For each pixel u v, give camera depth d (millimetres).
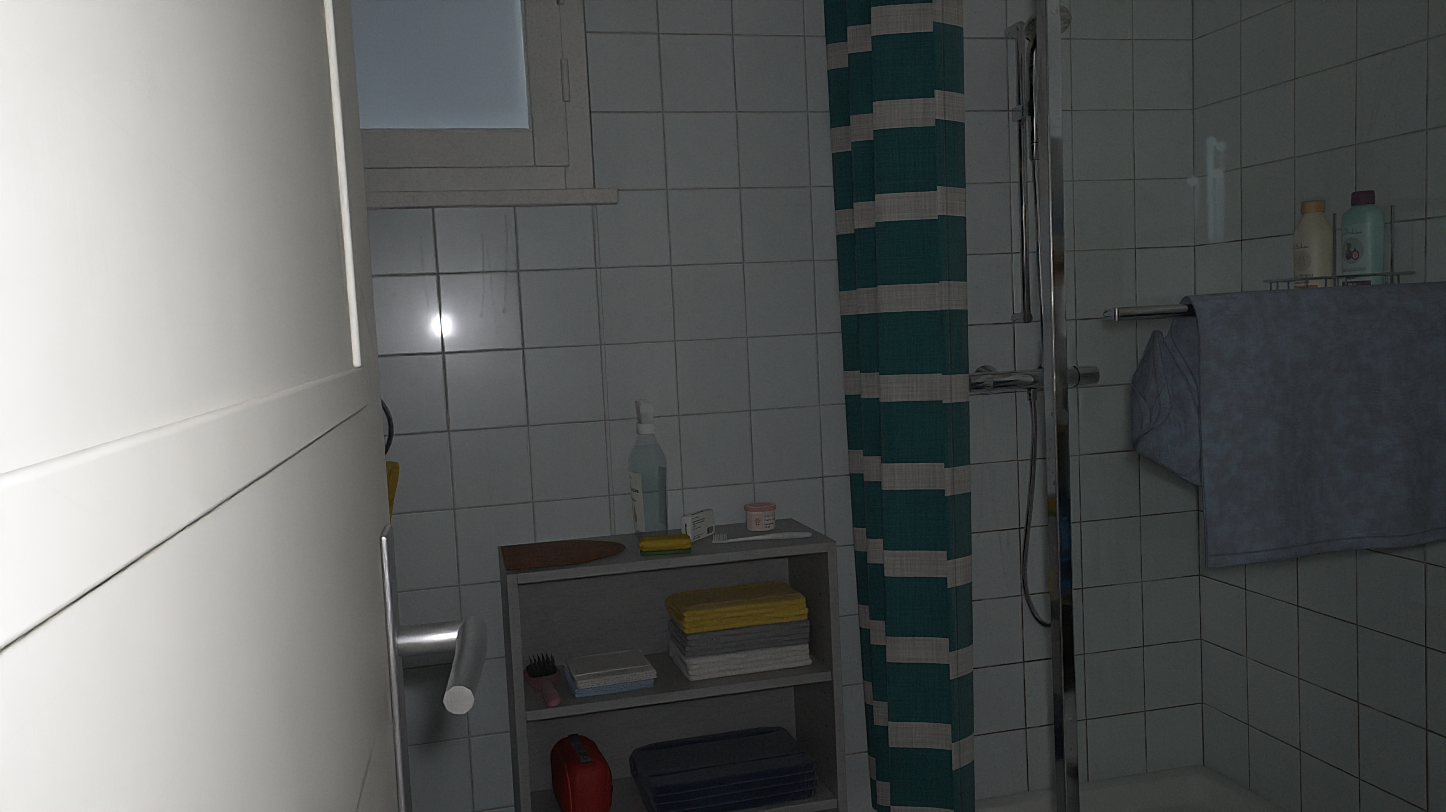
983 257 2403
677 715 2280
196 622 252
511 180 2155
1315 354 1480
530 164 2145
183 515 231
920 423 2008
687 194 2233
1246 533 1449
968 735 1986
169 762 226
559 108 2152
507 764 2218
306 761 379
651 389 2241
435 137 2099
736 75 2242
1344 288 1505
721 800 2062
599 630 2228
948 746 2054
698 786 2047
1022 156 2351
